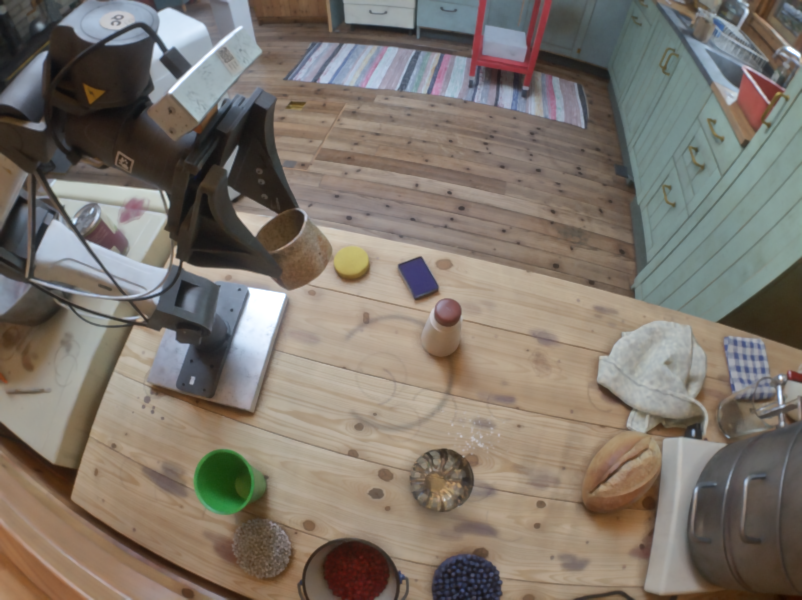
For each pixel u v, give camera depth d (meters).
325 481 0.532
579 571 0.470
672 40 1.278
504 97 2.204
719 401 0.583
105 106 0.186
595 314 0.658
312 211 1.760
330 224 1.727
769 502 0.282
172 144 0.225
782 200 0.683
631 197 1.870
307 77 2.276
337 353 0.619
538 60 2.478
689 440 0.493
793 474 0.263
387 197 1.802
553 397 0.592
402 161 1.913
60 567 0.057
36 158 0.194
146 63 0.183
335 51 2.440
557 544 0.491
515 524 0.507
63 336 0.563
